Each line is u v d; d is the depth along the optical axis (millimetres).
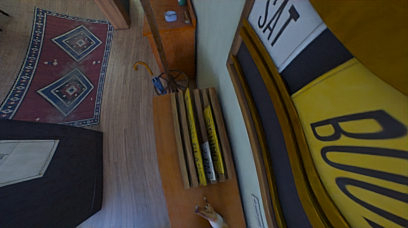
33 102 1478
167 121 604
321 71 121
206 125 573
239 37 280
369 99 91
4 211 748
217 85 695
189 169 535
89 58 1776
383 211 102
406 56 78
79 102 1520
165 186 512
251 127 330
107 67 1746
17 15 1896
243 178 507
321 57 119
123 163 1336
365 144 96
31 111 1440
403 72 78
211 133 528
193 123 506
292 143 170
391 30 81
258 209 368
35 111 1442
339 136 109
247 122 341
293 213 196
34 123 834
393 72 80
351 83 96
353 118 98
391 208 98
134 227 1130
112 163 1320
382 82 86
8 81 1552
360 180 104
